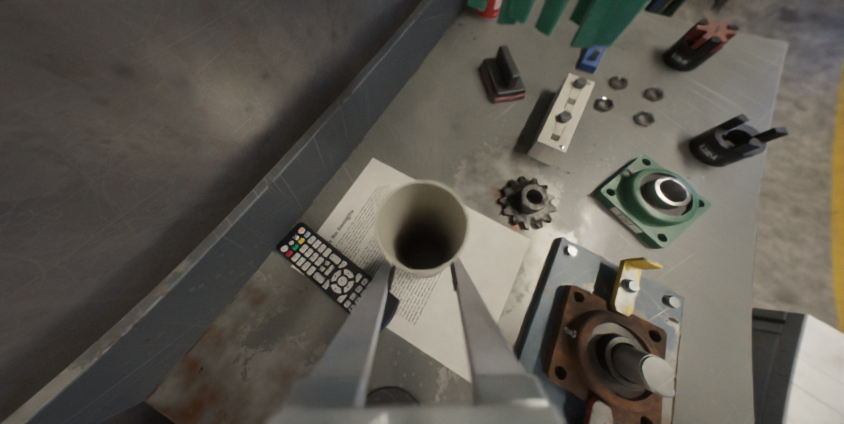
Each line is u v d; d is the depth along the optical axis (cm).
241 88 23.0
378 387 28.0
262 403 27.4
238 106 23.5
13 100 14.7
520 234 34.9
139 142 19.0
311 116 32.0
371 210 35.5
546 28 14.2
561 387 27.5
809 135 151.9
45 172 16.5
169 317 24.6
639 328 27.0
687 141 41.3
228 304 30.7
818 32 180.9
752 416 28.5
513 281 32.4
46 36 14.6
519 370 10.8
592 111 43.3
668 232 34.0
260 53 23.1
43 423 21.1
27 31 14.2
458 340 29.8
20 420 20.2
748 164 39.9
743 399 29.0
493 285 32.2
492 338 12.3
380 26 36.0
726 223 36.3
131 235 21.4
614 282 30.3
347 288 29.5
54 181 16.9
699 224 36.1
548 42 49.3
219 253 25.7
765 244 128.2
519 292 32.1
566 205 36.7
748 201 37.6
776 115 157.1
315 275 30.2
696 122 42.7
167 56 18.2
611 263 32.6
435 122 41.6
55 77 15.3
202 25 19.0
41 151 16.1
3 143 15.1
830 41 177.8
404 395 27.2
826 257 126.9
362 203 35.9
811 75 167.9
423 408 8.2
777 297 119.5
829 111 157.9
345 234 34.1
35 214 17.1
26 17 14.0
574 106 38.1
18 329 19.5
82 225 18.9
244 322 30.1
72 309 21.1
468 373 28.6
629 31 50.7
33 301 19.2
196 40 19.0
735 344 30.8
